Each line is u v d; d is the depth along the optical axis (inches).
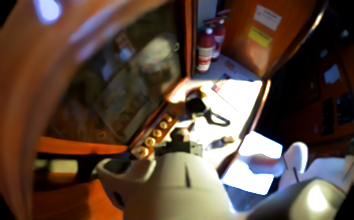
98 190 7.43
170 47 18.32
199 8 11.77
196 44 15.19
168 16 11.85
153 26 11.81
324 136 12.48
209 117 20.97
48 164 14.74
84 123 10.52
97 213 4.97
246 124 19.58
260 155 21.31
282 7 6.24
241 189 42.34
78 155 24.02
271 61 16.45
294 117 34.49
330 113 11.56
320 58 18.00
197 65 20.78
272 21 9.79
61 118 9.34
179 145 5.54
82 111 11.08
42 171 12.69
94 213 4.76
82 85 12.51
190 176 2.57
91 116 10.66
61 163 18.89
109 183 3.06
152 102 21.77
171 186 2.19
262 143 23.81
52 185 12.89
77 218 3.20
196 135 20.24
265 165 16.92
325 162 3.85
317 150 15.54
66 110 11.65
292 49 10.34
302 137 24.09
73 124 10.73
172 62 22.61
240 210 37.99
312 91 24.40
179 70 23.41
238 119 20.11
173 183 2.29
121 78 11.63
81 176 25.62
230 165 16.65
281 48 12.39
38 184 8.78
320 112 17.30
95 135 14.11
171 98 22.13
